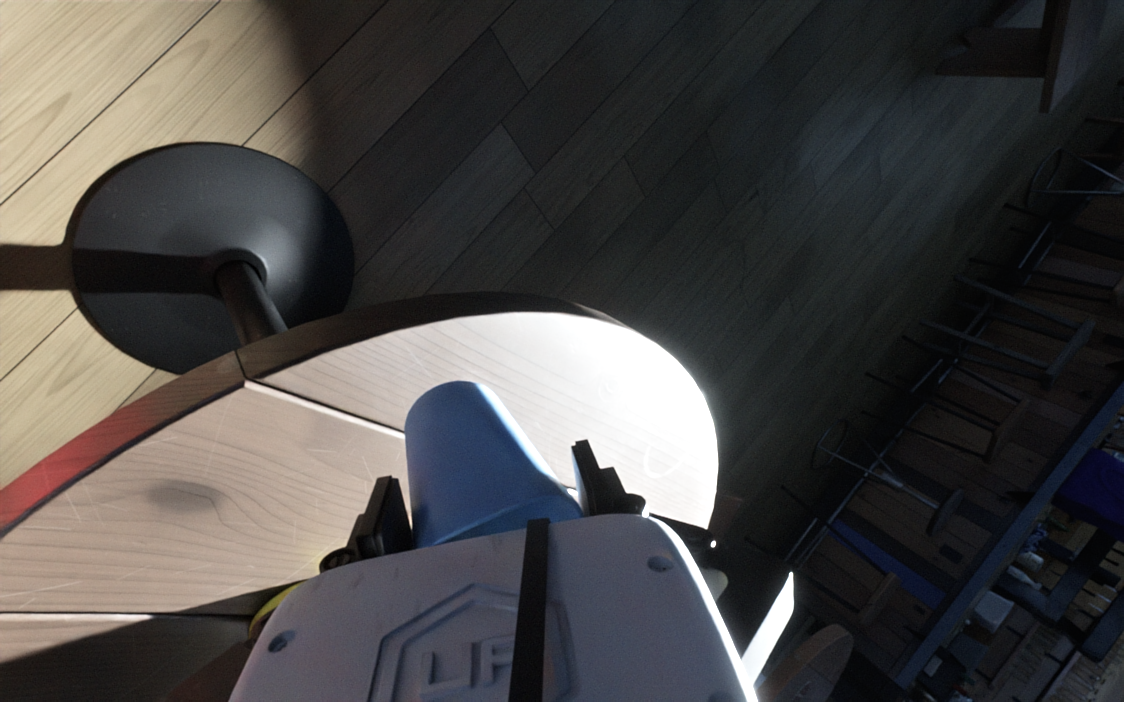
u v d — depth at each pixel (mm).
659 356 430
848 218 2634
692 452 525
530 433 381
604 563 123
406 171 1320
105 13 924
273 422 269
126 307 1094
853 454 4180
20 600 238
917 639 3436
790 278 2554
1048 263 4223
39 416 1104
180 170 1053
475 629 111
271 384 262
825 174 2361
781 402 3058
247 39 1041
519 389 357
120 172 1007
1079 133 4037
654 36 1564
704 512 597
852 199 2581
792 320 2735
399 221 1362
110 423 252
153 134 1021
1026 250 4348
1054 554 5384
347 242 1296
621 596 113
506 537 137
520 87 1396
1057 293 3767
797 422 3307
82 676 269
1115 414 3363
